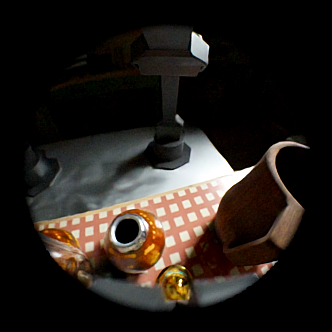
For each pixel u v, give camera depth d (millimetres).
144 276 186
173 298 132
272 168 111
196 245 219
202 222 246
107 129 1529
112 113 1823
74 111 1541
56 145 601
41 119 919
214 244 219
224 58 1304
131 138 637
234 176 322
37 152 489
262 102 2081
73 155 553
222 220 180
